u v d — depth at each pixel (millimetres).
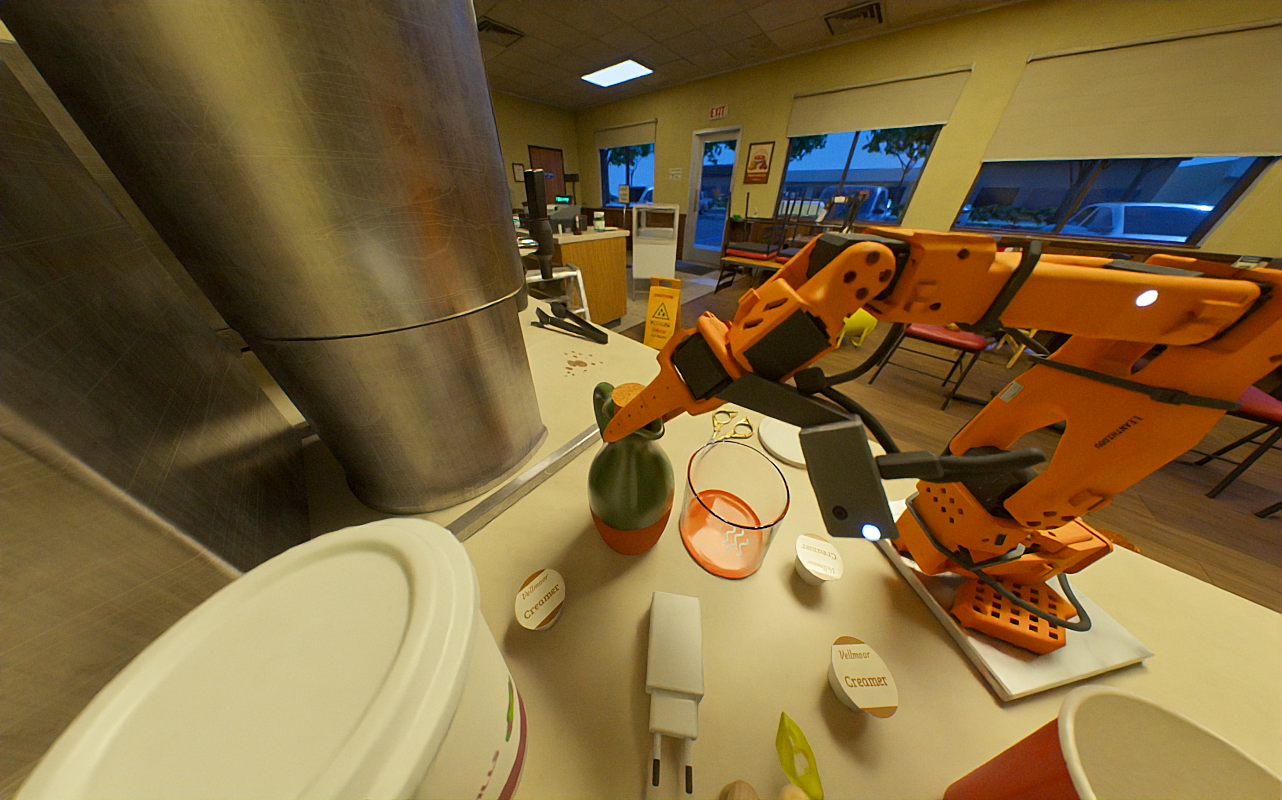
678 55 3974
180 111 131
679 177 5551
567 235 2269
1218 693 186
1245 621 220
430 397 244
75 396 126
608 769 162
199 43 124
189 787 57
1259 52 2055
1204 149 2317
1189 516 1261
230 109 135
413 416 244
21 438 104
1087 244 2869
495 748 116
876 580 247
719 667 199
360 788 59
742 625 219
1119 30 2387
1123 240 2761
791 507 305
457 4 191
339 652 76
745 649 208
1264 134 2143
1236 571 1064
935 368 2392
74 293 153
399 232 189
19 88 187
